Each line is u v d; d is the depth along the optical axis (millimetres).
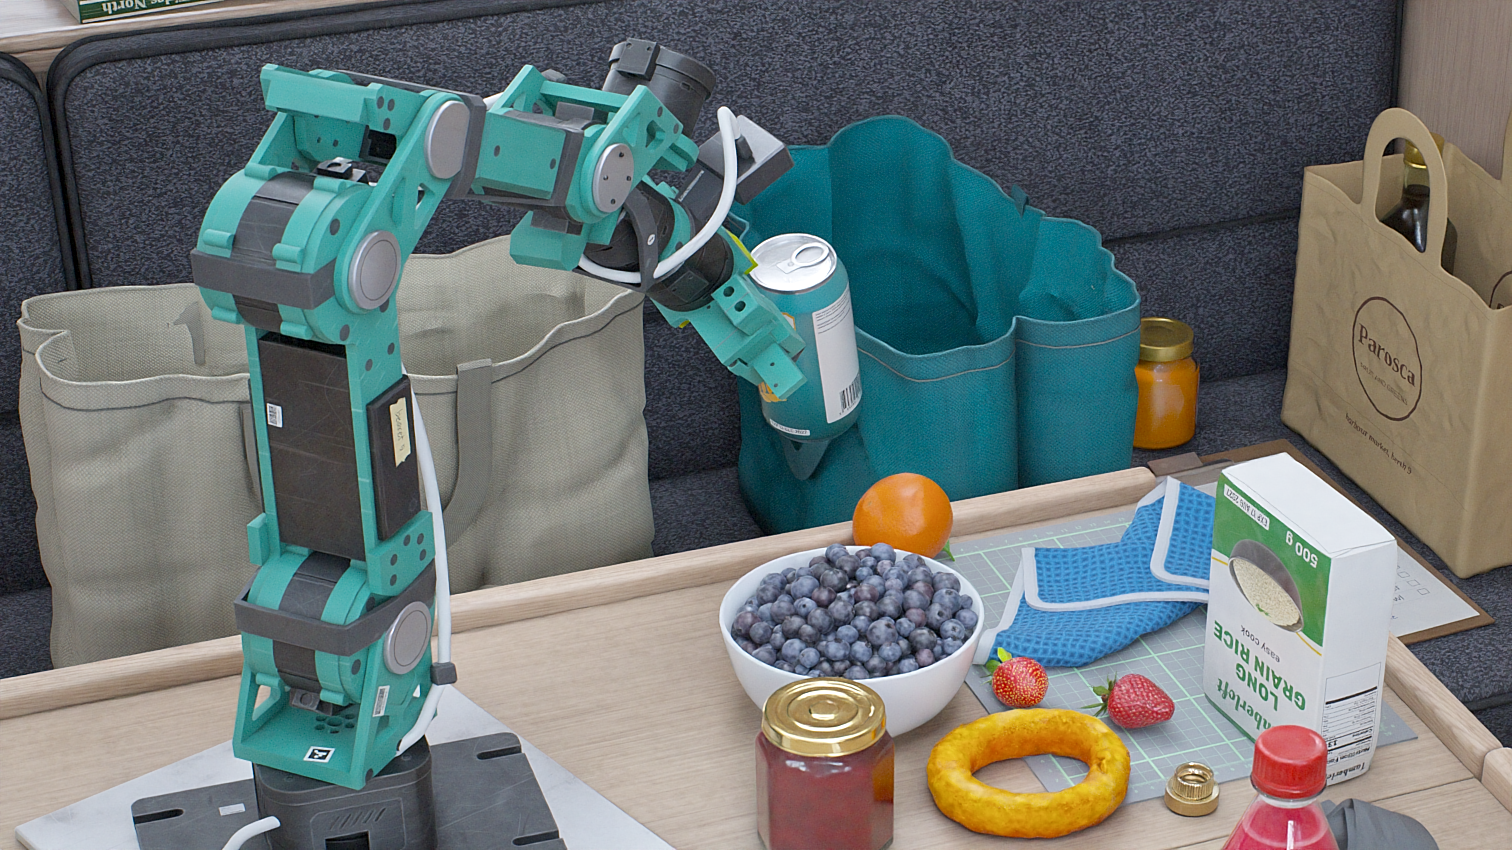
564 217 1701
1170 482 1986
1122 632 1873
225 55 2283
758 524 2482
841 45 2474
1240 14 2614
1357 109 2710
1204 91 2633
